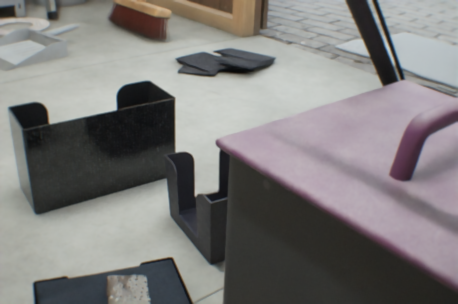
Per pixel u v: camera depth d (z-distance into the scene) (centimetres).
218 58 150.9
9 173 90.3
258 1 178.8
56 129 75.6
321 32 194.4
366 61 162.8
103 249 72.6
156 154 88.1
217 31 186.8
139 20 172.1
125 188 87.2
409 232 30.6
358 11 50.8
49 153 76.5
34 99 122.3
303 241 36.6
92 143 80.1
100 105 120.2
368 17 51.6
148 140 86.0
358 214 32.2
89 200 83.9
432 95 52.7
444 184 36.0
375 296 32.3
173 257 71.8
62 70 142.2
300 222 36.4
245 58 148.4
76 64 147.3
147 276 62.3
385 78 58.4
